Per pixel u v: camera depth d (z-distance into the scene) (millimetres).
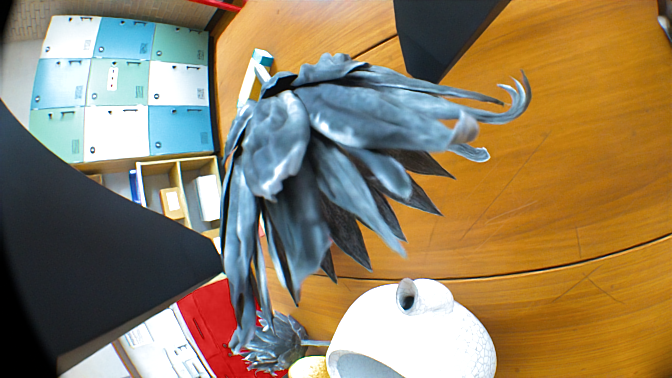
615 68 116
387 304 148
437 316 132
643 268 107
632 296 109
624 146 116
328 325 249
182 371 874
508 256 155
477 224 164
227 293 1465
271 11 263
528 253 148
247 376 1245
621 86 115
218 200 1738
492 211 159
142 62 1241
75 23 576
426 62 64
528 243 148
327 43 218
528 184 147
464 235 169
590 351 120
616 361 106
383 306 147
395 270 198
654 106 104
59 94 534
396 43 185
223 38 334
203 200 1618
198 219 1840
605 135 122
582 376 119
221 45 337
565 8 126
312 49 228
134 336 842
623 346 106
